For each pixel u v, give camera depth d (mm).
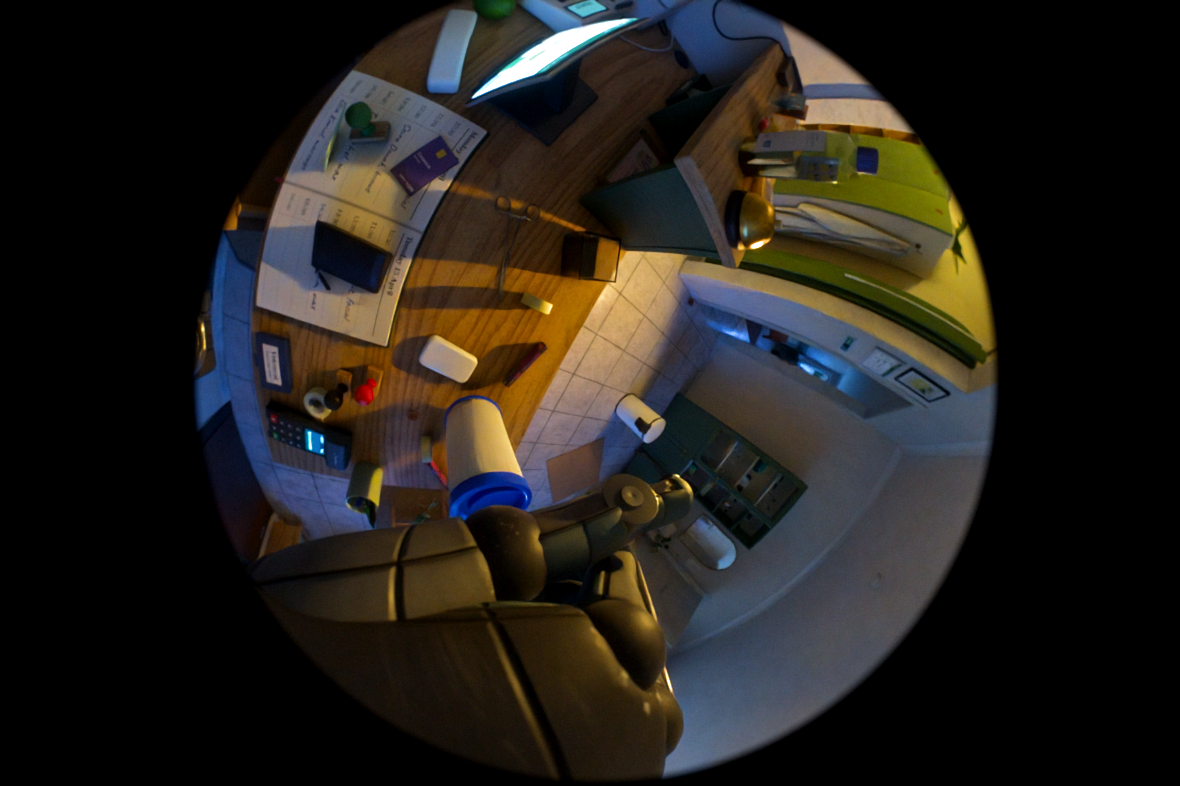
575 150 243
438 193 180
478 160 187
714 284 1384
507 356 382
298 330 130
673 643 1023
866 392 2070
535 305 314
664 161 311
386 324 222
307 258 102
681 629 1185
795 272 847
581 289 399
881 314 510
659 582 1743
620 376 1765
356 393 191
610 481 64
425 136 121
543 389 468
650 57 142
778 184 793
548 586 71
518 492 244
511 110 154
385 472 314
